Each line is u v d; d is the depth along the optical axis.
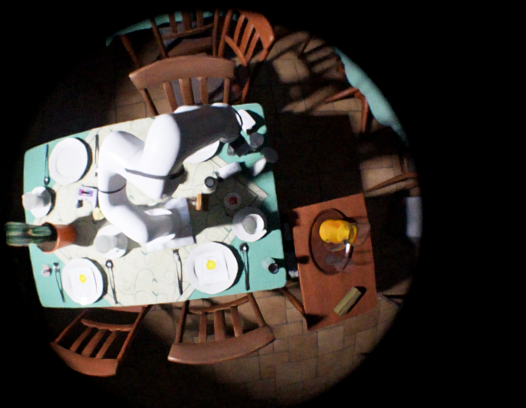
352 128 1.489
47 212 0.758
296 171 1.496
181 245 0.743
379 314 1.500
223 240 0.754
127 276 0.757
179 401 1.516
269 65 1.490
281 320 1.504
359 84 0.903
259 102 1.493
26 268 1.427
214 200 0.753
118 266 0.757
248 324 1.507
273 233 0.753
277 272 0.686
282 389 1.510
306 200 1.497
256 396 1.511
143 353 1.517
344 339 1.503
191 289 0.756
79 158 0.749
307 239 0.786
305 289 0.802
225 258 0.747
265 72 1.491
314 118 1.491
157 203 0.742
